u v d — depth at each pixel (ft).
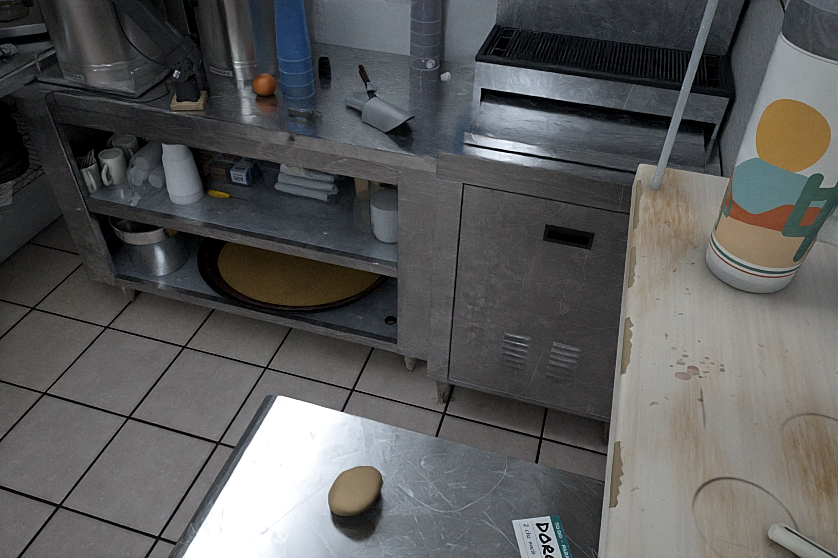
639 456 1.406
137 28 5.664
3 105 6.279
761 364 1.620
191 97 5.538
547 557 2.087
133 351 7.220
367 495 2.103
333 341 7.424
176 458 6.214
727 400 1.530
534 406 6.810
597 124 4.974
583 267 5.040
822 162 1.509
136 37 5.690
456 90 6.018
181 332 7.459
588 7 5.341
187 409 6.648
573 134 4.843
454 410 6.740
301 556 2.070
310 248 6.153
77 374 6.950
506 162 4.631
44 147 6.267
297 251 6.204
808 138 1.487
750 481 1.368
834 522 1.303
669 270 1.887
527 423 6.644
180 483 6.016
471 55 6.446
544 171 4.598
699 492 1.345
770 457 1.414
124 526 5.691
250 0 5.641
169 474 6.083
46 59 5.975
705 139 4.975
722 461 1.403
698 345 1.663
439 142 5.279
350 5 6.473
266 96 5.809
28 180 8.405
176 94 5.537
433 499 2.234
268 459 2.333
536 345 5.719
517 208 4.868
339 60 6.452
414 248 5.744
